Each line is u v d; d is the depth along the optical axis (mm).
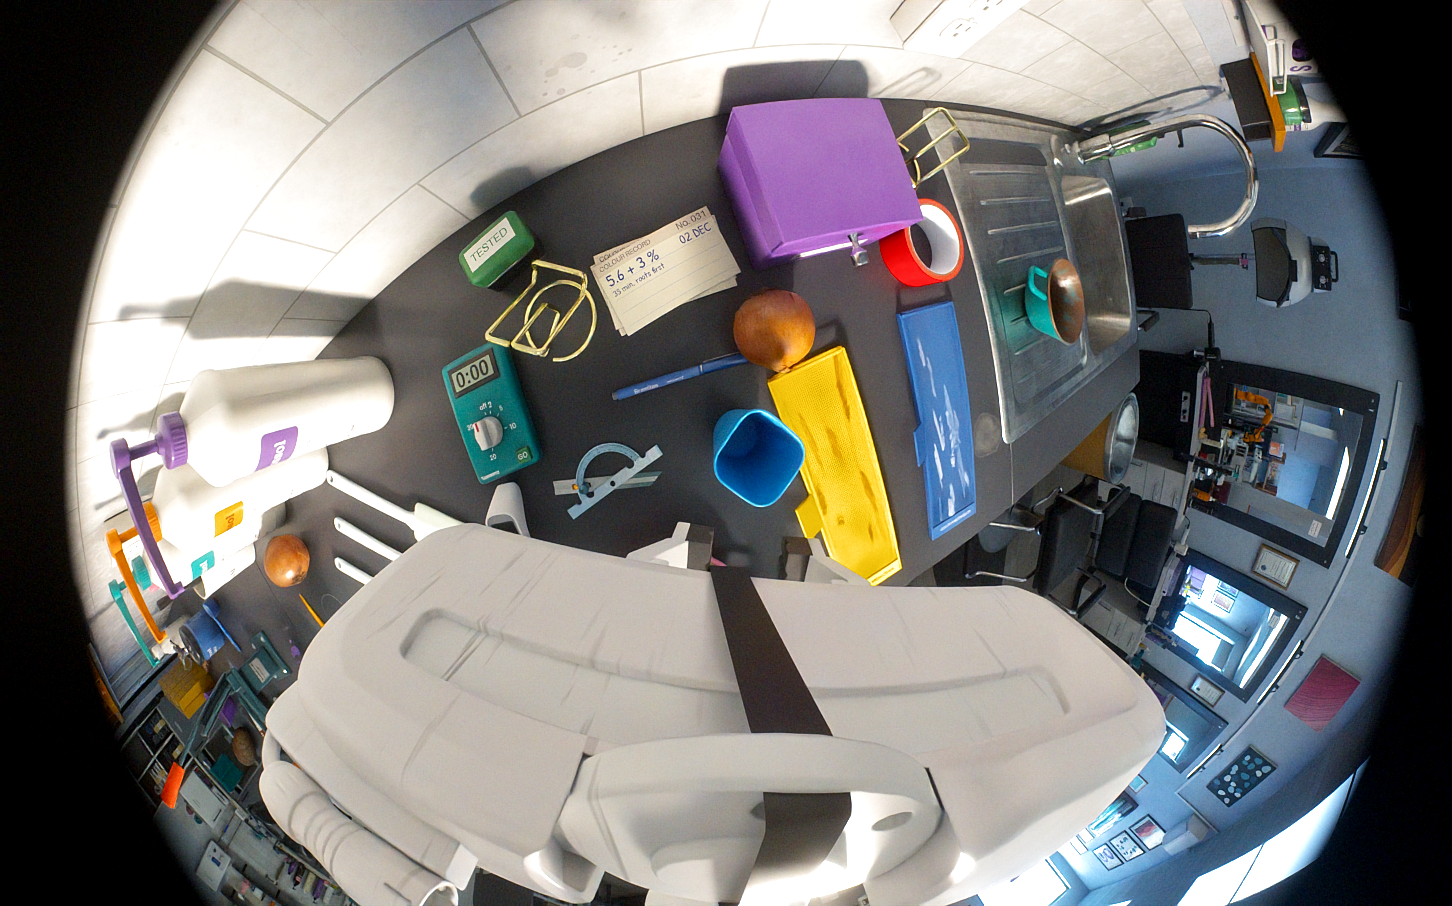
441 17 58
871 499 415
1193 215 743
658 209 296
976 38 145
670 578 85
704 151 288
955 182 345
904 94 292
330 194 99
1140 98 193
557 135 208
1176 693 1379
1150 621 1581
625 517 366
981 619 77
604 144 254
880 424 406
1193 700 1177
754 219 271
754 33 167
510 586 68
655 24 134
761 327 282
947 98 303
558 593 70
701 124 278
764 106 206
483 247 213
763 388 365
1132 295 498
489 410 284
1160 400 1431
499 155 190
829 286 353
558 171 260
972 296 395
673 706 52
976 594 89
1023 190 376
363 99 66
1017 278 410
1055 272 386
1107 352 503
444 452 300
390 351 256
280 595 250
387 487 287
